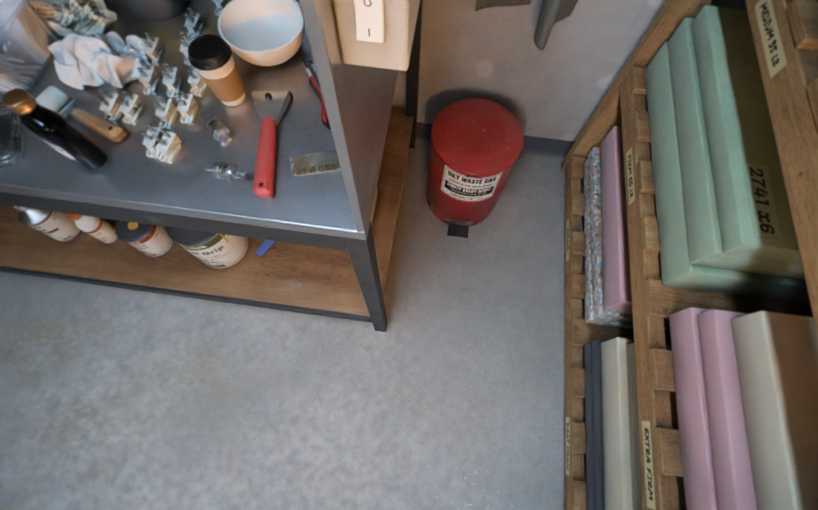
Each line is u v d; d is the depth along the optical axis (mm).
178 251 1319
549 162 1705
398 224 1589
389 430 1330
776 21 670
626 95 1184
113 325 1428
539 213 1620
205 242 1127
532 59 1288
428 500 1263
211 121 665
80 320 1431
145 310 1449
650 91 1104
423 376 1392
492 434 1333
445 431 1333
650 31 1083
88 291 1468
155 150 664
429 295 1492
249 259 1315
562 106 1457
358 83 439
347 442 1315
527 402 1370
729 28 912
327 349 1416
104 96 712
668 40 1085
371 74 507
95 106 704
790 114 619
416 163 1688
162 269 1296
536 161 1705
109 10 783
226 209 641
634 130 1102
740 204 753
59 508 1233
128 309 1449
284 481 1272
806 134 588
